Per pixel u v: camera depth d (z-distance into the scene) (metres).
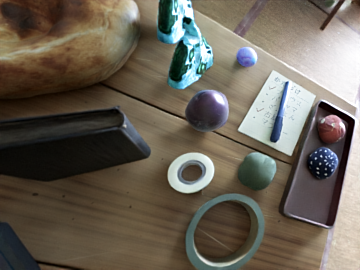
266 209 0.351
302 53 1.420
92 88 0.292
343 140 0.471
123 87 0.309
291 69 0.469
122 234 0.261
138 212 0.275
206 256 0.294
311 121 0.416
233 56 0.410
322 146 0.439
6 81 0.227
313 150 0.426
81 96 0.284
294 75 0.467
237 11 1.274
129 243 0.262
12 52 0.233
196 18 0.398
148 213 0.279
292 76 0.464
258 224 0.294
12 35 0.258
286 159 0.396
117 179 0.275
